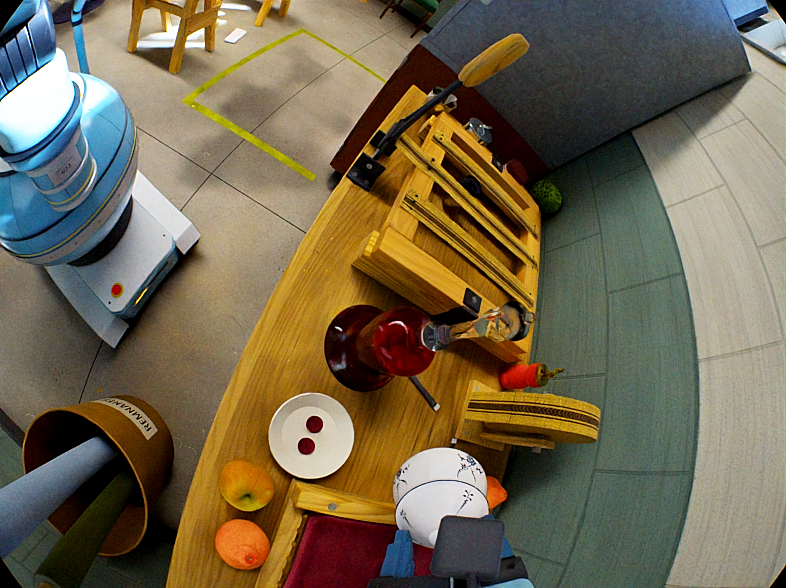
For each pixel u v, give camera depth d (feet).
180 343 2.957
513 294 1.859
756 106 0.740
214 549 0.810
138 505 1.714
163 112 3.165
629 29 1.310
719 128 1.180
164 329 2.870
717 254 1.142
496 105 2.725
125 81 2.705
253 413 1.117
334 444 1.259
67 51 1.698
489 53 0.946
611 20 1.339
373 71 6.044
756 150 0.825
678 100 1.570
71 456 0.855
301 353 1.305
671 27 1.010
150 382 2.620
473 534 0.247
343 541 0.963
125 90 2.721
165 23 2.916
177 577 0.642
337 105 5.143
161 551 1.656
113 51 2.455
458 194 1.797
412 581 0.385
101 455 1.210
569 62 1.940
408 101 2.193
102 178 1.295
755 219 0.865
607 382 1.602
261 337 1.219
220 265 3.448
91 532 0.689
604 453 1.355
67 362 1.953
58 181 0.821
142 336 2.681
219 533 0.777
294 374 1.263
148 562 1.347
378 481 1.341
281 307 1.301
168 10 2.391
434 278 1.506
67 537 0.479
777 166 0.644
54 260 1.212
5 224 0.648
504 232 1.998
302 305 1.360
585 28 1.551
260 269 3.752
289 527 0.992
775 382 0.540
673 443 0.998
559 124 2.599
